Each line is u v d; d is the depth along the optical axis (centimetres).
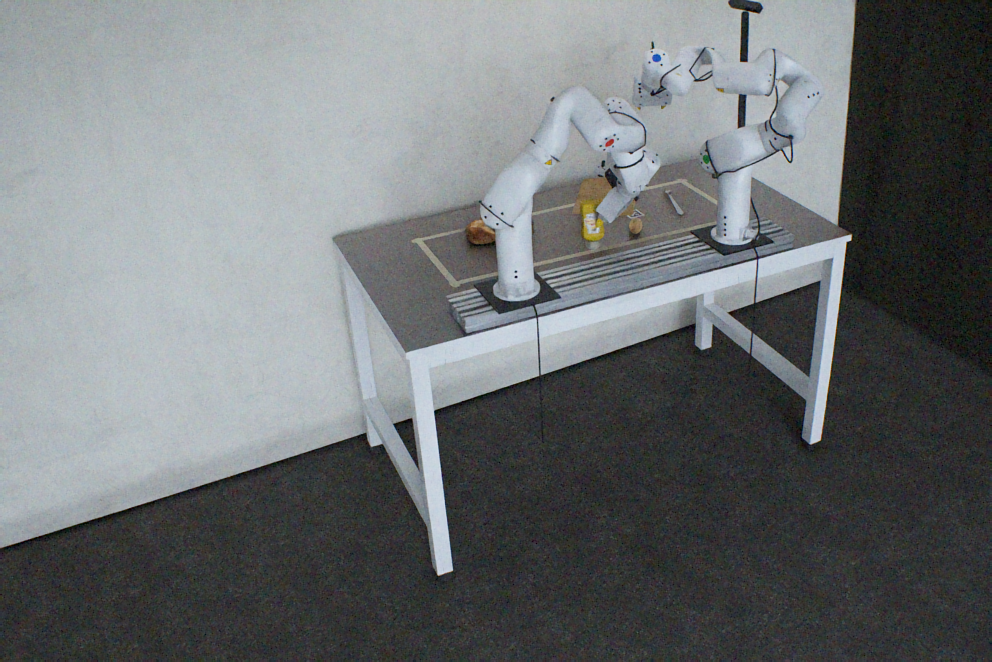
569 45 324.1
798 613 265.3
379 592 284.3
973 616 256.3
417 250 296.3
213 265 299.6
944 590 266.5
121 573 294.5
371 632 270.3
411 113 308.8
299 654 263.8
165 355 304.6
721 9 345.8
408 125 310.1
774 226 287.6
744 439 337.9
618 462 331.9
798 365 376.4
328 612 277.8
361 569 293.2
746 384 367.5
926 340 385.7
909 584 270.3
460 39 305.3
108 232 279.3
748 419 348.0
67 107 258.4
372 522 312.2
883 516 297.0
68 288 280.4
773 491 312.5
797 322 404.9
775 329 401.1
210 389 317.2
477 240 294.1
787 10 359.8
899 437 331.6
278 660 262.0
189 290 299.3
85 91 258.9
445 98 311.9
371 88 298.9
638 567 287.1
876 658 247.8
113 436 307.5
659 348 394.0
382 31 292.4
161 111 271.7
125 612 279.4
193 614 278.4
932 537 286.3
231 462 332.7
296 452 343.4
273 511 319.1
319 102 293.1
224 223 295.5
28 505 302.8
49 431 296.1
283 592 285.7
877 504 302.2
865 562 280.2
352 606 279.6
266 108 286.2
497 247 252.1
